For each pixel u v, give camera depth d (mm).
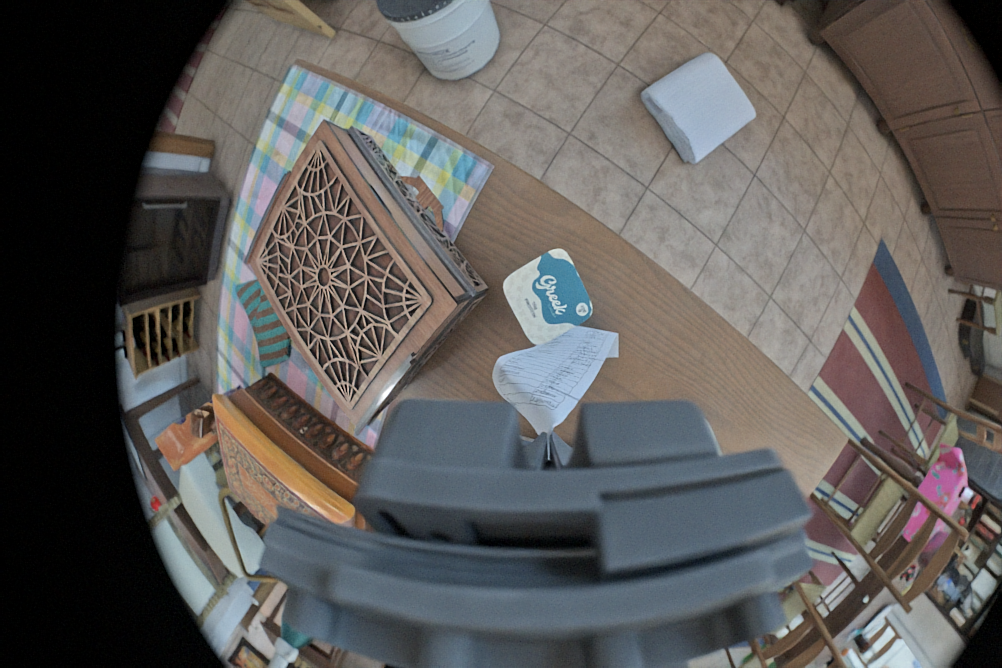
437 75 851
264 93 726
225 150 748
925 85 524
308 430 279
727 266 1117
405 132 252
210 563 486
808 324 1201
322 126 164
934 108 562
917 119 692
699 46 900
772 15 848
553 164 995
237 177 812
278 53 675
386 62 822
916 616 1118
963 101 392
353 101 234
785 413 360
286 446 236
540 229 290
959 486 656
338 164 175
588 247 297
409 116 250
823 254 1130
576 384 181
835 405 1319
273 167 235
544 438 129
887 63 616
